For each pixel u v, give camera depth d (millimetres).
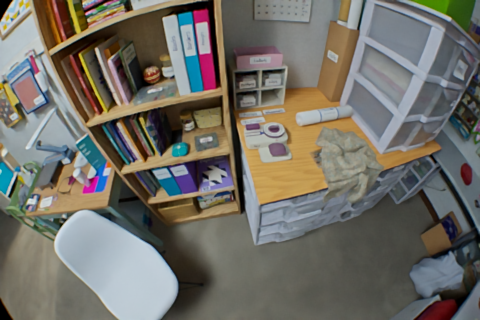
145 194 1082
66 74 416
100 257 721
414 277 974
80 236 615
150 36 630
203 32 489
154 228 1391
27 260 886
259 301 1067
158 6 372
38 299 677
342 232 1377
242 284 1146
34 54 398
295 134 781
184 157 882
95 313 832
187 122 971
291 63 929
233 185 1180
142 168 841
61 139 831
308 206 1014
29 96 497
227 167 1246
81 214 619
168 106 930
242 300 1071
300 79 1021
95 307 866
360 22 689
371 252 1241
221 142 946
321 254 1273
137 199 1510
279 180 634
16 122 529
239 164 1493
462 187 767
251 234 1394
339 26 688
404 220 1388
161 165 861
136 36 606
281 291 1110
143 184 987
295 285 1134
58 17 266
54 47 306
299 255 1278
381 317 880
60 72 385
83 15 346
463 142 955
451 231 982
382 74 637
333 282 1124
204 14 445
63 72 402
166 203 1398
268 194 599
